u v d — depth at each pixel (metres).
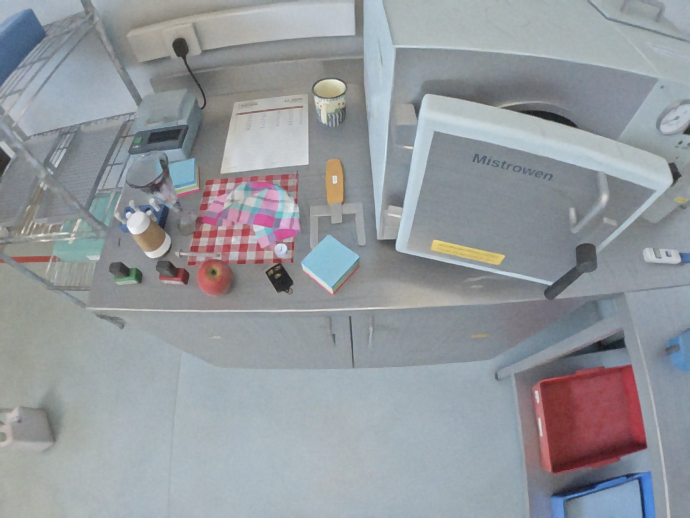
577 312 1.514
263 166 0.799
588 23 0.367
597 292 0.616
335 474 1.243
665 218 0.696
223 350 1.043
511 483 1.177
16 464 1.190
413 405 1.366
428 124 0.349
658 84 0.321
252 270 0.671
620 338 1.287
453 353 1.148
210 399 1.398
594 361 1.208
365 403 1.379
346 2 0.716
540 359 1.021
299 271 0.667
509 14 0.363
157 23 0.741
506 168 0.367
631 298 0.604
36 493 1.132
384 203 0.566
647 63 0.324
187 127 0.803
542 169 0.351
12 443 1.037
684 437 0.455
